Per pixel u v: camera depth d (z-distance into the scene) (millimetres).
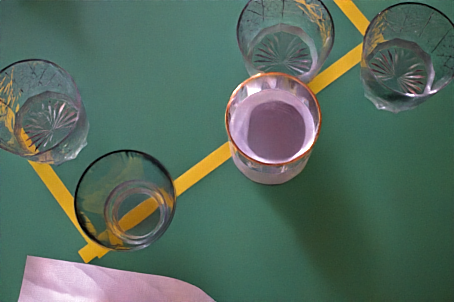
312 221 706
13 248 706
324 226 705
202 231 706
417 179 713
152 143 726
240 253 701
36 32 754
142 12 757
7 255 705
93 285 682
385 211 707
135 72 742
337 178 715
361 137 723
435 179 713
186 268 699
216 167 720
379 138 723
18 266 702
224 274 697
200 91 737
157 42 749
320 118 622
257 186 715
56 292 689
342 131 725
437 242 700
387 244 700
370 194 711
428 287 691
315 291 692
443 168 715
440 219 704
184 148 724
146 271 699
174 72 742
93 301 674
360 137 723
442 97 731
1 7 761
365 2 754
